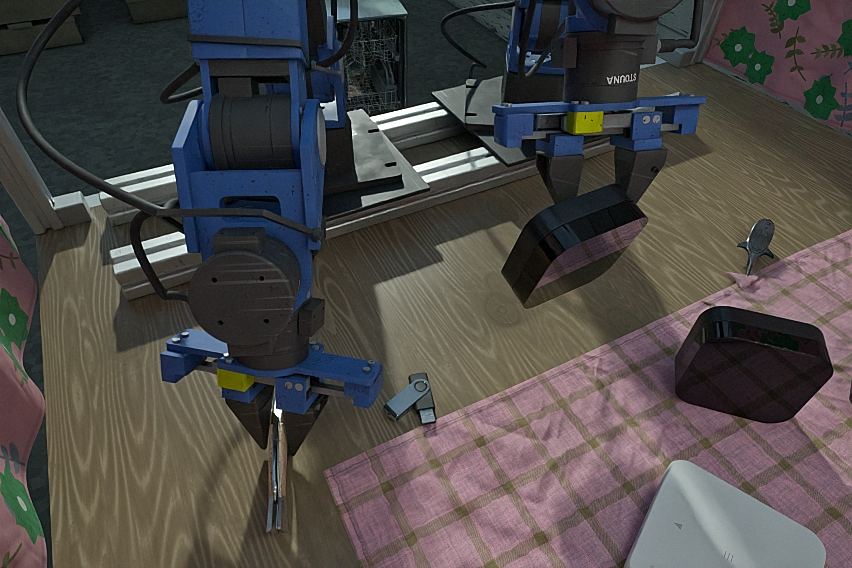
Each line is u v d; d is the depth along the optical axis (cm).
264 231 31.6
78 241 64.1
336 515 42.9
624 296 59.7
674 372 52.8
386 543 41.4
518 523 42.7
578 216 40.2
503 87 76.3
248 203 37.4
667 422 49.0
